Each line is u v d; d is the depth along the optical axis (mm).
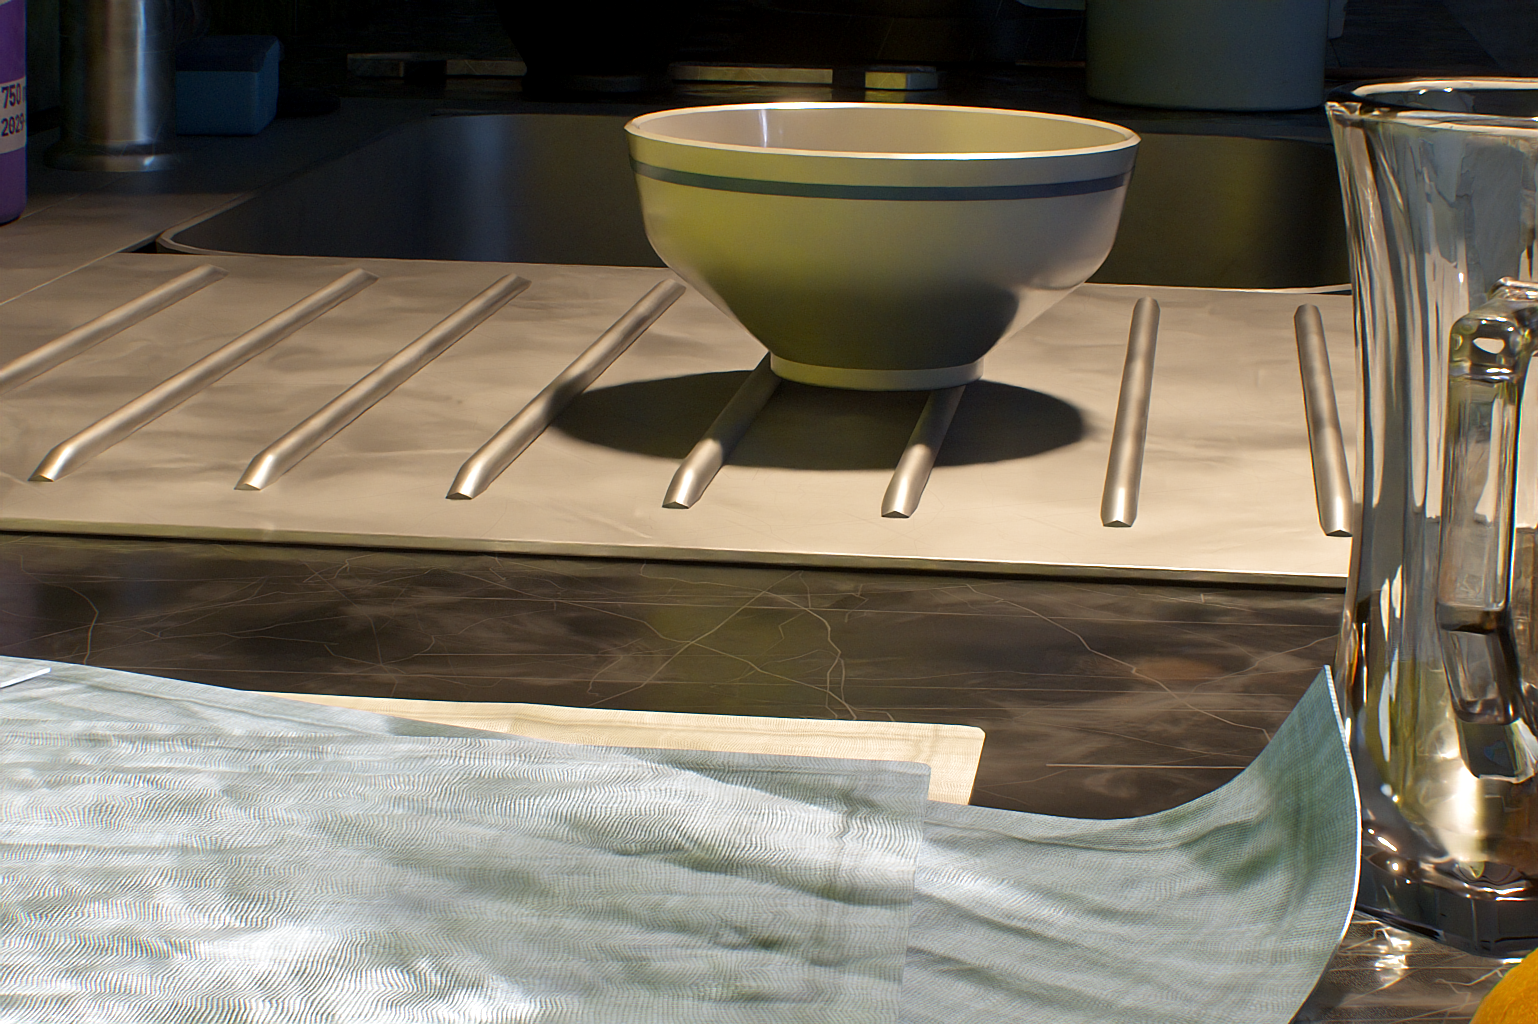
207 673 588
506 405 815
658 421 799
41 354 848
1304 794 473
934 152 877
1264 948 450
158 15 1248
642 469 746
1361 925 472
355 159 1326
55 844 481
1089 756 550
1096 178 795
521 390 834
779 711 573
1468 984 449
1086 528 698
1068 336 927
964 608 644
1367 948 463
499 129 1465
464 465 727
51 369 851
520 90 1593
